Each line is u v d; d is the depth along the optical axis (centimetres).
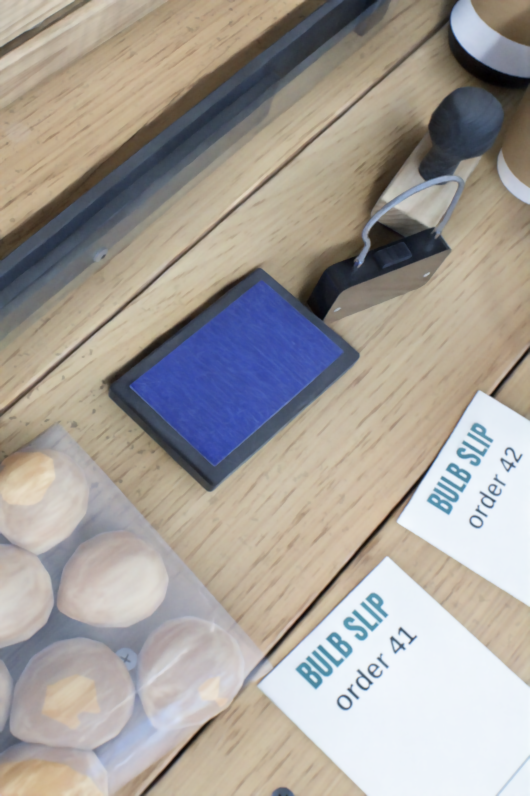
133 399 42.3
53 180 48.6
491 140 43.9
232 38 53.9
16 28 45.3
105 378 44.0
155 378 42.7
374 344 45.9
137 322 45.4
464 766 37.4
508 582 40.9
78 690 33.7
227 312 44.4
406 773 37.1
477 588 40.9
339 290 43.0
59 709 33.6
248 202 49.0
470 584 40.9
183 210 48.4
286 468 42.7
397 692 38.5
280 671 38.6
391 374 45.2
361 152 51.0
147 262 46.9
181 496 41.8
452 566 41.2
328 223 48.8
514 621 40.3
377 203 47.5
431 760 37.4
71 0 47.0
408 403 44.6
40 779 33.0
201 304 46.1
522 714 38.4
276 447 43.1
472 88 43.7
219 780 36.6
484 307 47.3
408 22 55.6
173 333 45.3
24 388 43.5
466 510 42.3
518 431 44.2
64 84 51.4
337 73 53.3
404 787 36.9
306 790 36.7
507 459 43.5
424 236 44.3
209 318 44.4
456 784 37.0
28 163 48.9
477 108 43.0
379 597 40.2
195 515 41.4
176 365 43.0
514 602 40.7
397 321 46.5
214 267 47.1
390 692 38.5
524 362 46.1
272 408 42.4
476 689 38.8
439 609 40.2
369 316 46.5
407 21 55.6
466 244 48.9
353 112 52.2
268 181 49.7
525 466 43.5
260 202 49.0
